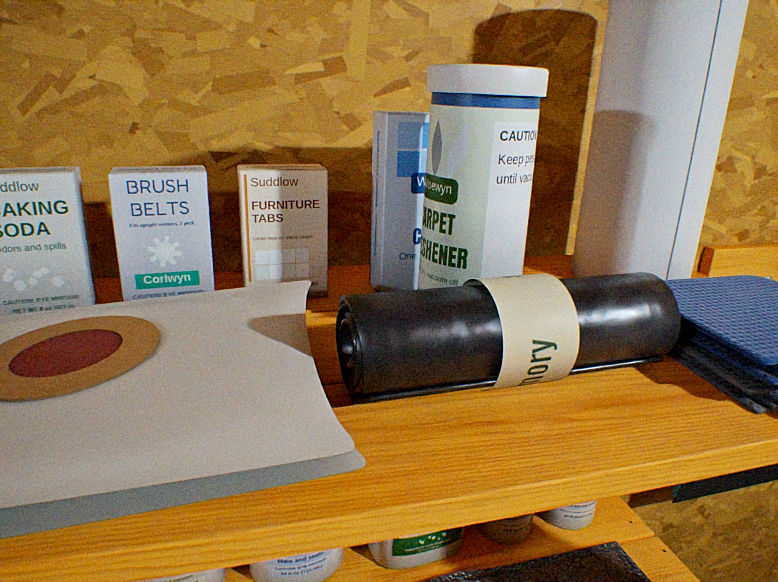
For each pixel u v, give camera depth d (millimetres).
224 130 549
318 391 280
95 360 315
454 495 259
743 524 1013
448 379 324
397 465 279
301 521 240
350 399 336
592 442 302
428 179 387
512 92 341
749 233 775
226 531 233
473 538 677
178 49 514
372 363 301
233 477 248
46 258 422
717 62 461
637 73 478
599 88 523
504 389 353
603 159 521
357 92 570
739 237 772
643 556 656
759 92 700
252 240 458
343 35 548
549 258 635
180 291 453
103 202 541
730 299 430
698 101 469
